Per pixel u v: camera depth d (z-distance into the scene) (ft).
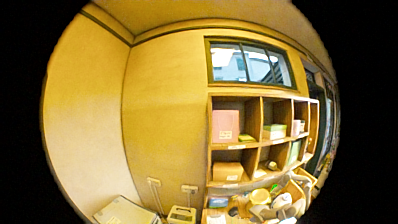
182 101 2.602
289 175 0.864
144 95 2.842
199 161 2.517
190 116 2.562
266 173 1.423
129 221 0.899
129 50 3.013
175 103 2.640
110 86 2.441
